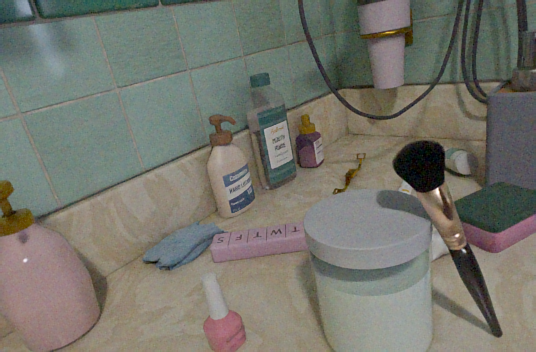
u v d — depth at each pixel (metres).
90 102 0.451
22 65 0.397
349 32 0.759
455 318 0.317
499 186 0.442
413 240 0.244
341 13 0.754
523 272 0.352
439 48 0.661
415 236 0.245
